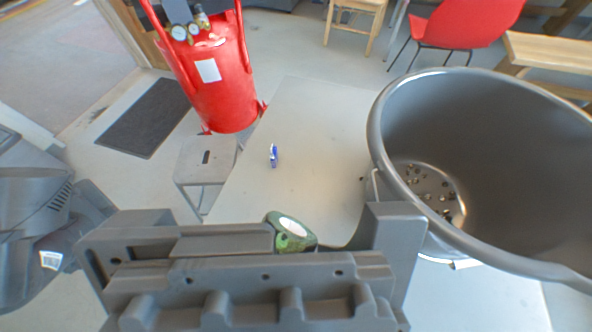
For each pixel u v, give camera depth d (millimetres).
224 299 55
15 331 964
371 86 1823
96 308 1005
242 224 68
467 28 1154
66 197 203
